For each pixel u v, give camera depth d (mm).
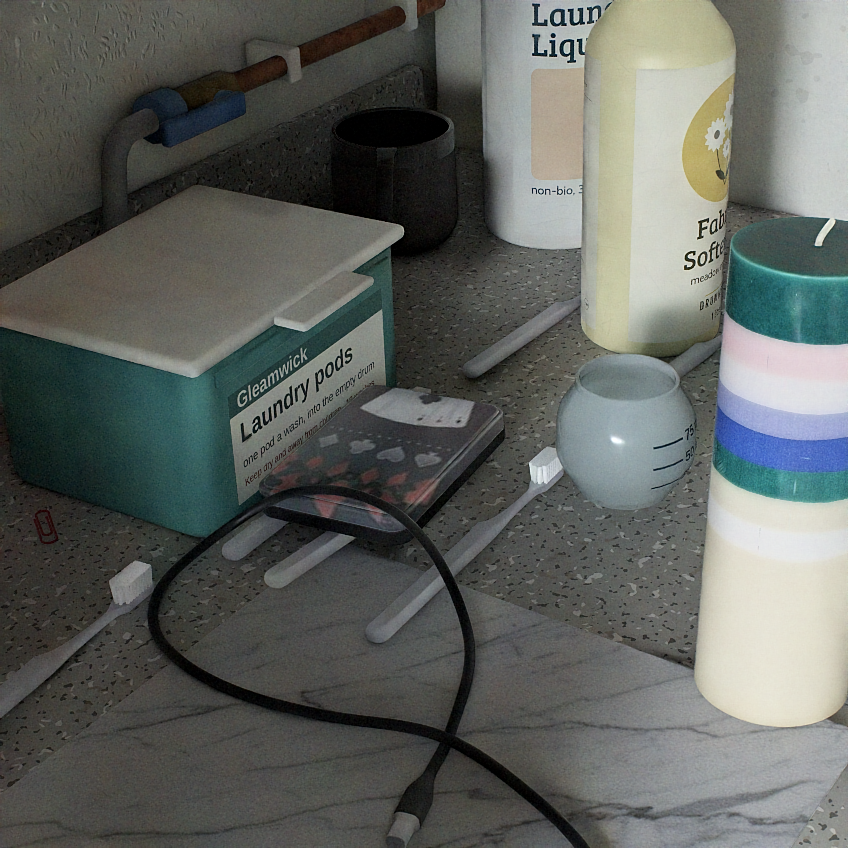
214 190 947
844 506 627
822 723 675
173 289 828
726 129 916
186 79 1094
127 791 654
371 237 878
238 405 797
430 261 1104
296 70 1117
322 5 1193
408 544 805
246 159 1139
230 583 781
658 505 828
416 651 727
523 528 814
